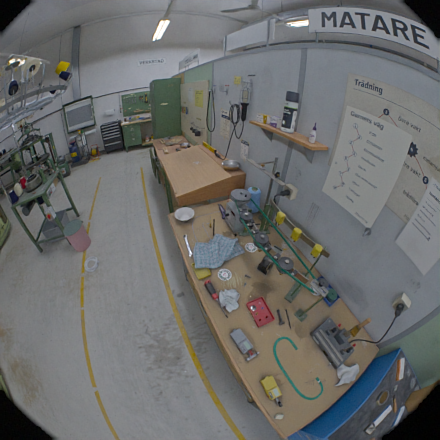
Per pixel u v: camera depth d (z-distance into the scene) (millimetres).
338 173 634
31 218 2214
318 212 806
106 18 1966
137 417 557
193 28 3386
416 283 311
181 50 3822
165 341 1208
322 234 805
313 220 849
